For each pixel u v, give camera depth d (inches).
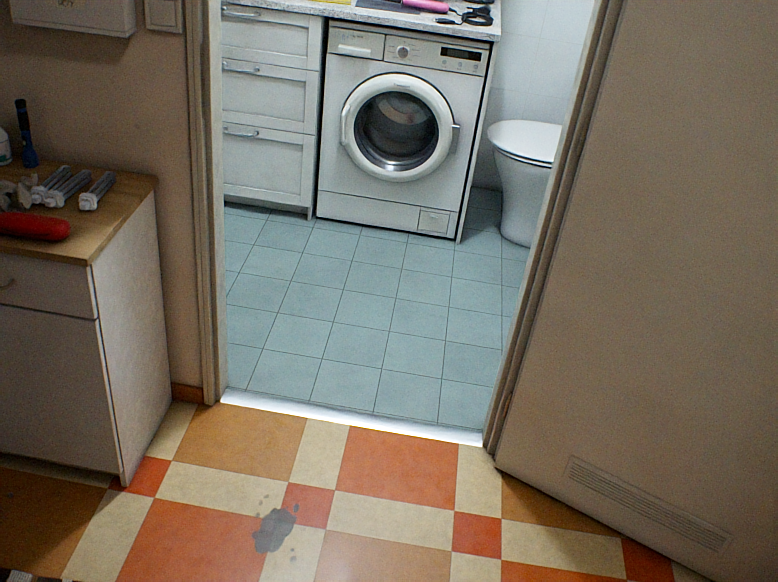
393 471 81.24
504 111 130.43
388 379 93.32
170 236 73.48
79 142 68.55
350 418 86.86
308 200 119.62
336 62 107.14
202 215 71.00
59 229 58.03
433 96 106.58
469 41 102.94
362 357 96.20
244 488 77.07
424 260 116.69
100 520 71.77
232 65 107.98
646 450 70.58
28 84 65.70
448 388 93.20
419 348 98.97
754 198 54.56
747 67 50.74
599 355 68.58
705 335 61.82
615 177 59.84
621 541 76.73
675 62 53.24
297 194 119.59
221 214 74.47
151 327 75.14
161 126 66.55
